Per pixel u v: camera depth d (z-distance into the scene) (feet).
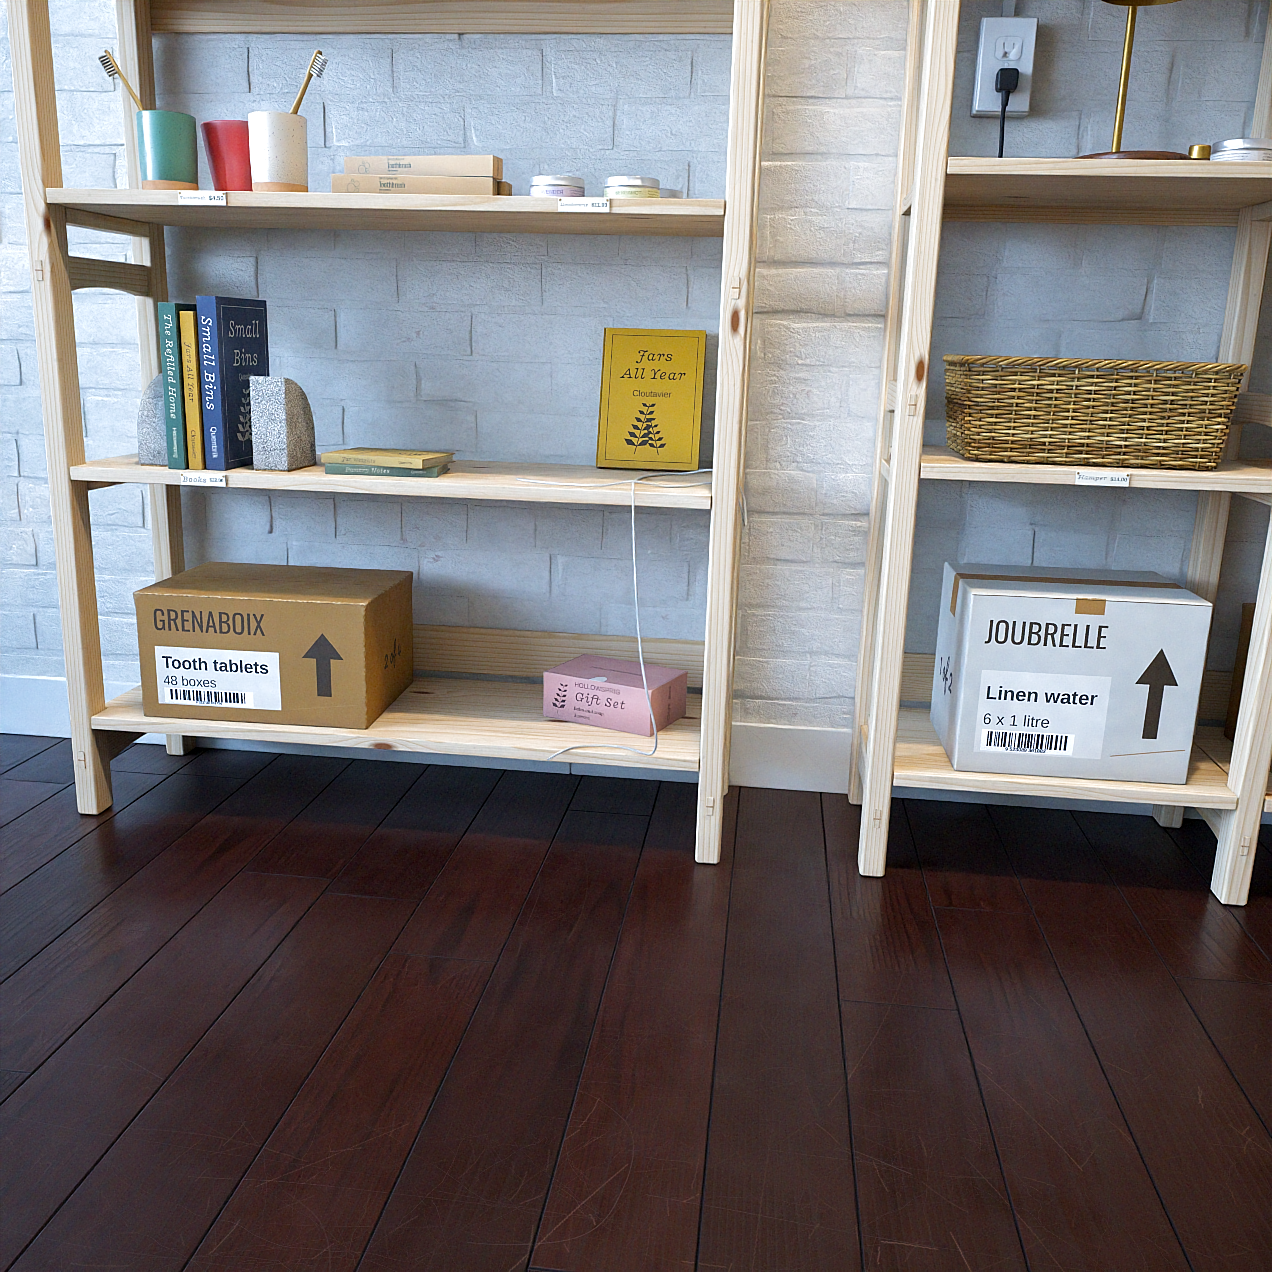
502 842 5.412
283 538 6.204
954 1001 4.205
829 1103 3.617
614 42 5.439
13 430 6.237
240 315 5.244
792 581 5.923
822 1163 3.351
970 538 5.767
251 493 6.168
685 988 4.236
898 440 4.712
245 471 5.183
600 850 5.359
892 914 4.837
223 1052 3.780
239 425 5.296
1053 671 4.932
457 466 5.635
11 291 6.061
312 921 4.635
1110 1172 3.350
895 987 4.285
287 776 6.133
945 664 5.360
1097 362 4.649
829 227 5.509
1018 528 5.734
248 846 5.289
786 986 4.270
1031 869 5.298
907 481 4.743
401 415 5.966
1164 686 4.905
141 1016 3.963
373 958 4.375
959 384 4.978
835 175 5.455
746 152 4.526
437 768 6.310
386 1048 3.827
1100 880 5.208
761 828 5.657
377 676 5.473
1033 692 4.962
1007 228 5.418
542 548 6.049
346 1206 3.131
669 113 5.478
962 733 5.033
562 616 6.115
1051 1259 3.022
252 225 5.674
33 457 6.259
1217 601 5.695
